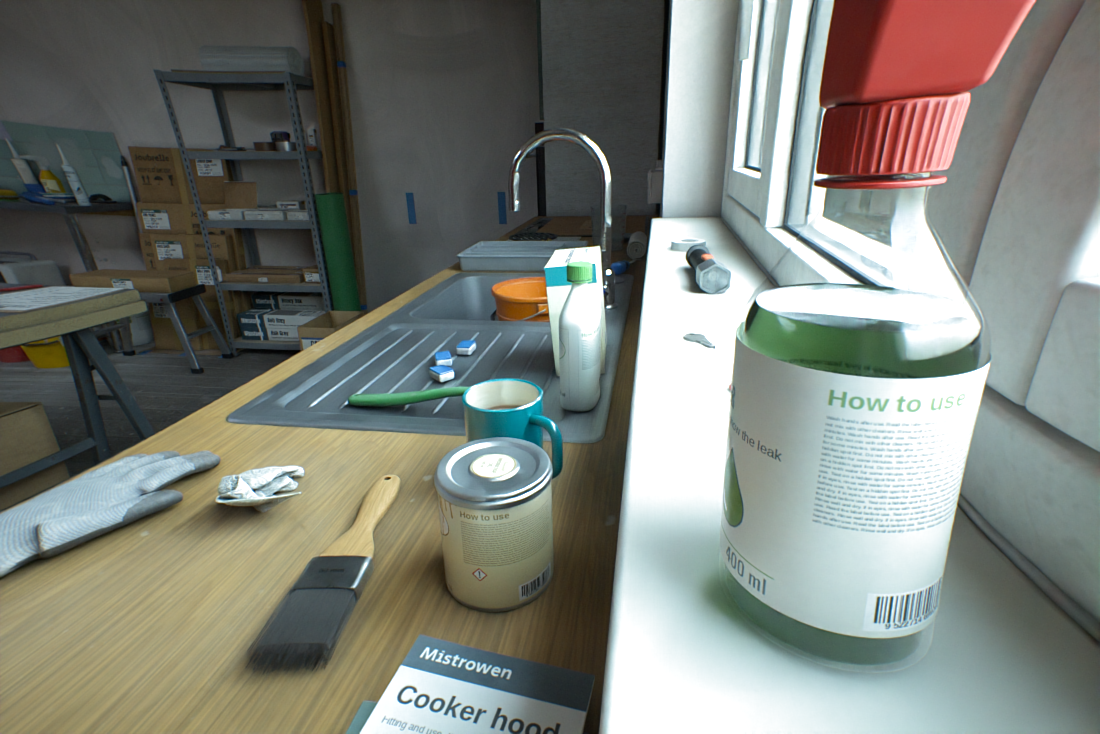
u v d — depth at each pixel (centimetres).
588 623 42.3
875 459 16.5
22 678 42.6
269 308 384.3
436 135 345.3
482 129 339.3
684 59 123.5
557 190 283.8
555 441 54.0
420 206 361.5
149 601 46.7
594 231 226.1
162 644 42.8
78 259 418.8
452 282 149.9
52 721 39.4
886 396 15.8
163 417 292.1
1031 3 14.0
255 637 42.5
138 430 213.4
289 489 59.8
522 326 111.3
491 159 344.0
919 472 16.6
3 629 46.6
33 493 223.3
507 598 43.1
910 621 18.5
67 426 287.7
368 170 360.0
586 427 70.5
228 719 37.1
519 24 317.8
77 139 387.3
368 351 101.7
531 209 349.4
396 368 93.4
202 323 384.3
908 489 16.7
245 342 370.5
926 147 15.5
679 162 130.2
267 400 81.3
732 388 20.0
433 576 47.4
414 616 43.5
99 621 45.6
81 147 388.9
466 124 340.1
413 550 50.5
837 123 16.3
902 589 17.9
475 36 323.8
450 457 45.4
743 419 19.0
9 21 371.1
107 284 340.9
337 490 59.8
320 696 37.8
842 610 18.3
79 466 251.3
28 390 332.6
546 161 280.2
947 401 16.0
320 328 304.4
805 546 18.1
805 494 17.6
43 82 379.6
